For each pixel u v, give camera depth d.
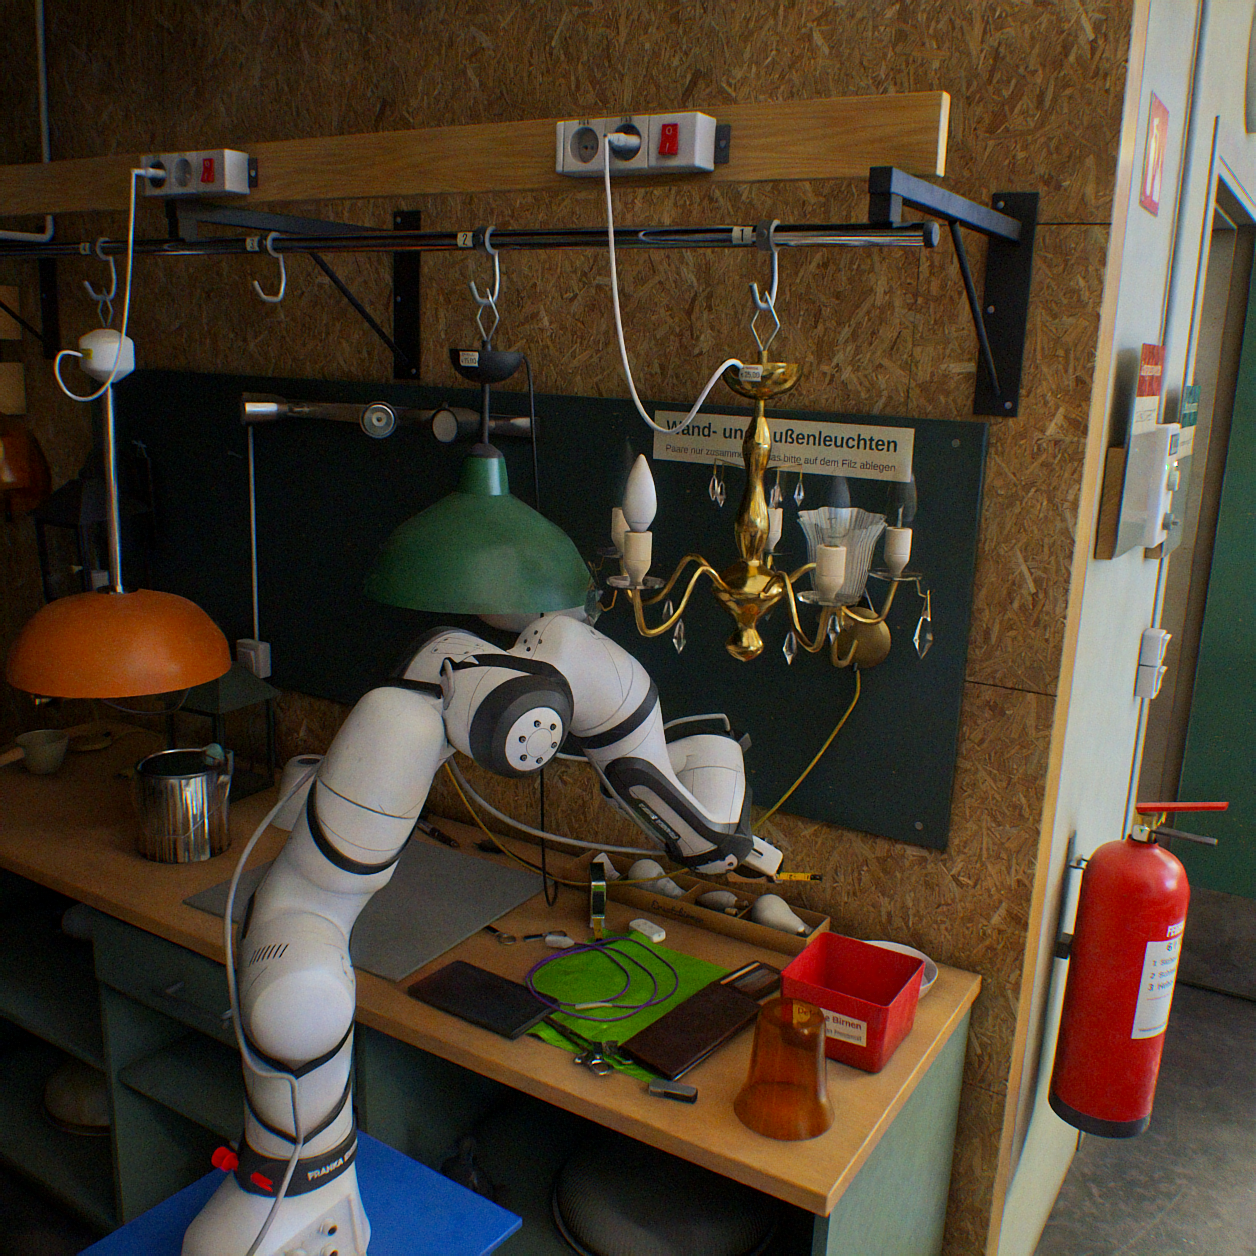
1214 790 3.251
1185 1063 2.993
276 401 2.206
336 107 2.157
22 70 2.601
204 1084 2.053
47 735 2.481
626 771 1.357
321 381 2.262
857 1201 1.432
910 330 1.688
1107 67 1.499
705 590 1.908
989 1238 1.879
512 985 1.678
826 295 1.743
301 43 2.175
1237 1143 2.682
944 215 1.336
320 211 2.218
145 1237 1.295
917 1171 1.670
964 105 1.597
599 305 1.943
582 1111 1.458
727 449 1.846
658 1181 1.731
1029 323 1.603
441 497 2.157
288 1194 1.217
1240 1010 3.253
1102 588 1.849
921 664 1.743
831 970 1.685
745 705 1.906
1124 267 1.639
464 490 1.490
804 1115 1.434
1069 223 1.555
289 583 2.399
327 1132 1.234
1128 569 2.037
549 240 1.394
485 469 1.484
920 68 1.619
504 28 1.947
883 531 1.739
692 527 1.901
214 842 2.075
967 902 1.787
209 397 2.430
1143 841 1.867
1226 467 3.100
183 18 2.319
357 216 2.174
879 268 1.695
